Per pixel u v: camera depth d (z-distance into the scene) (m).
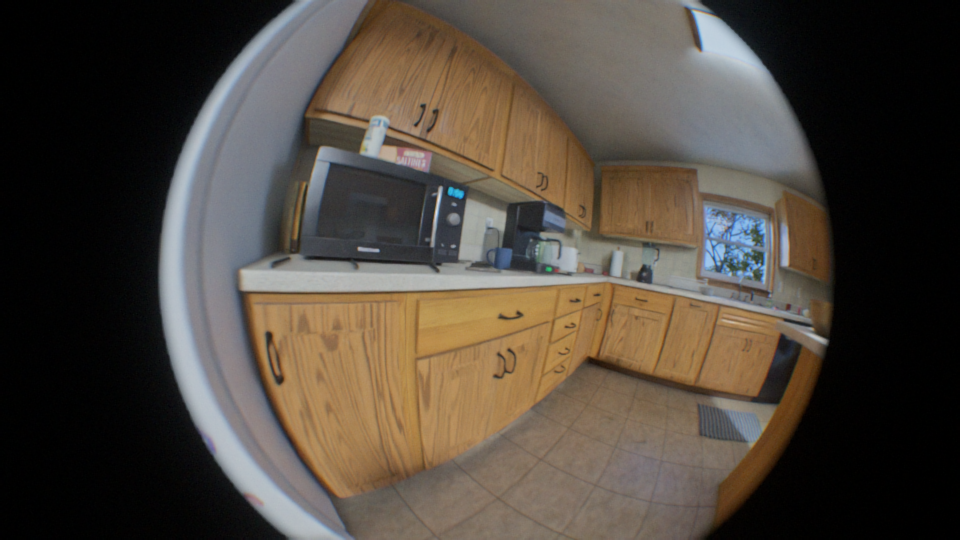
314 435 0.264
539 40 0.753
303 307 0.279
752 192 0.946
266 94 0.087
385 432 0.428
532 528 0.357
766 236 0.903
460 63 0.680
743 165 0.906
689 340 1.223
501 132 0.991
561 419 1.106
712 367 1.012
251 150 0.135
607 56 0.732
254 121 0.099
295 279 0.255
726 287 1.310
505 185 1.155
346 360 0.352
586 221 1.993
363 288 0.361
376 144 0.495
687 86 0.609
